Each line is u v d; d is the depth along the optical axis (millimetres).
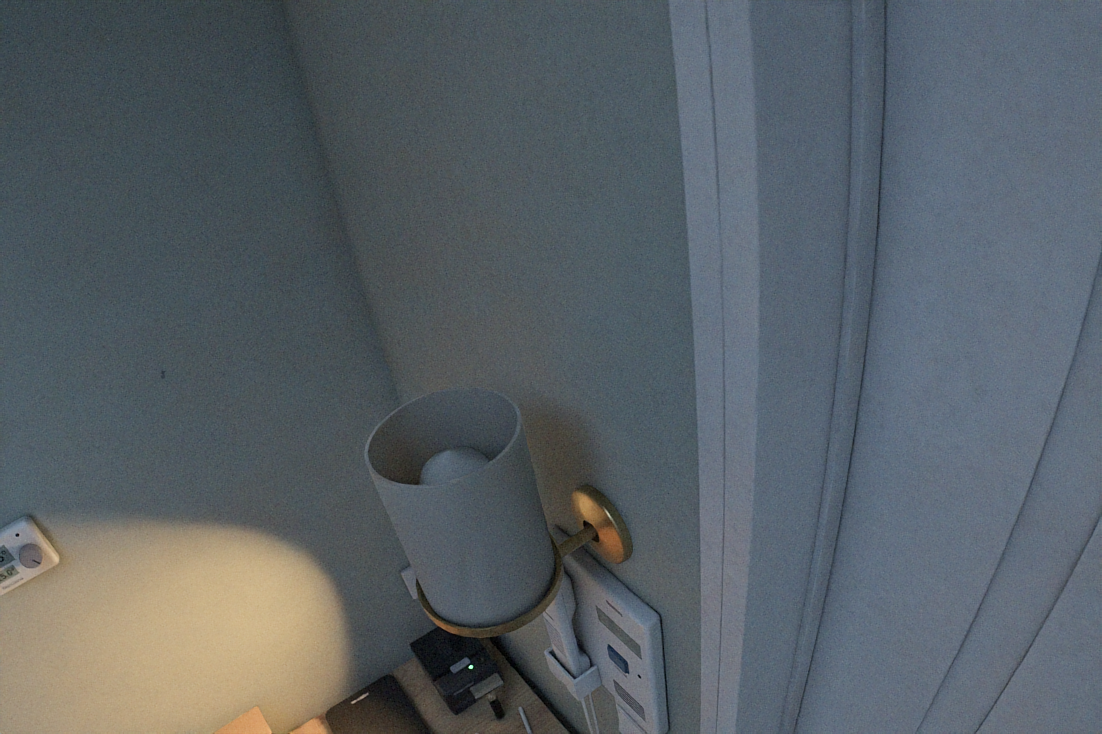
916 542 414
